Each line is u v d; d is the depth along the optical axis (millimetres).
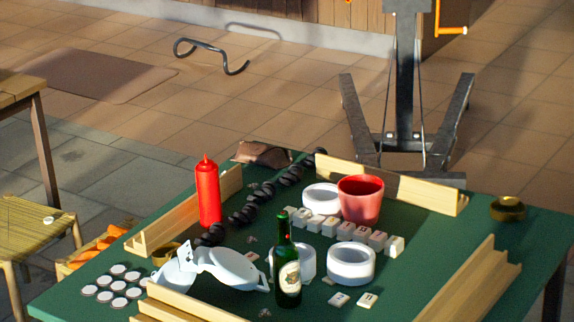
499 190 3447
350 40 4808
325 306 1864
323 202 2138
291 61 4801
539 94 4162
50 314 1925
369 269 1906
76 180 3825
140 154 3988
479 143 3795
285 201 2254
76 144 4137
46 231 2775
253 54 4943
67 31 5569
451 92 4270
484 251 1891
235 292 1935
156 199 3620
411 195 2176
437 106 4149
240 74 4706
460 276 1812
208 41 5189
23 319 2729
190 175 3774
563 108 4014
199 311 1802
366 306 1848
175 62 4942
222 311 1761
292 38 5043
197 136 4098
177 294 1825
